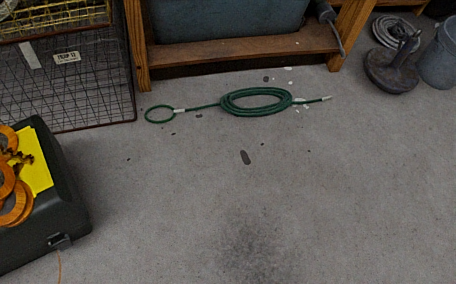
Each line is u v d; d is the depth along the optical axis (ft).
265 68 3.568
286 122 3.247
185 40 3.174
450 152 3.075
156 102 3.371
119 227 2.796
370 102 3.362
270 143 3.141
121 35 2.735
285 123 3.242
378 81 3.290
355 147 3.113
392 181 2.941
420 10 3.953
